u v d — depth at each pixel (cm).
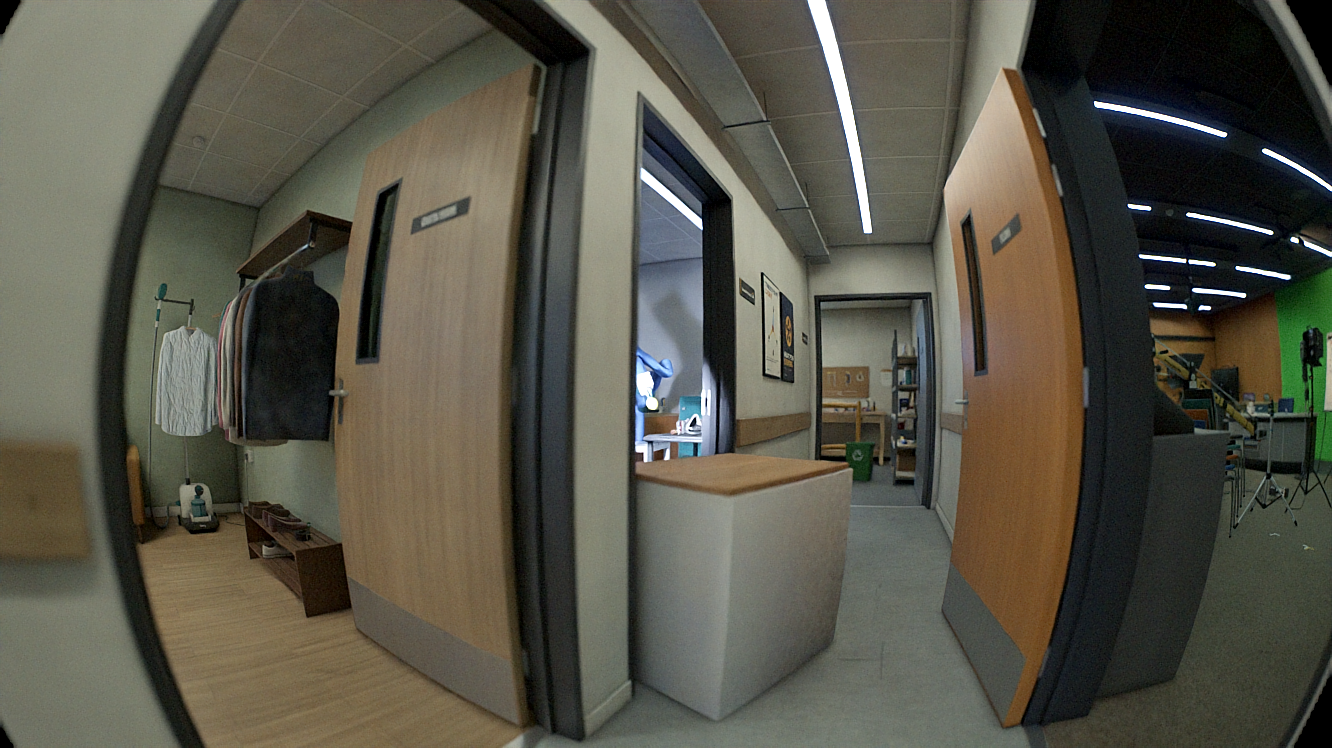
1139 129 153.8
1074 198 89.6
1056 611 87.0
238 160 212.6
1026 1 69.4
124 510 28.8
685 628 137.8
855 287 449.4
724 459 199.9
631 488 144.2
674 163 199.3
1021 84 94.4
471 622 123.8
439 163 140.3
